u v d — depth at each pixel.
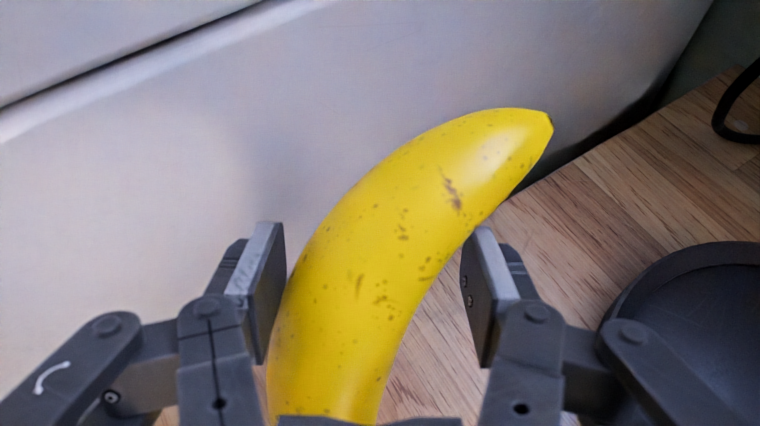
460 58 0.219
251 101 0.172
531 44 0.241
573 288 0.274
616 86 0.338
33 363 0.212
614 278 0.276
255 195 0.211
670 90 0.434
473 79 0.237
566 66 0.277
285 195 0.223
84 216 0.168
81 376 0.083
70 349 0.089
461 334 0.263
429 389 0.248
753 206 0.297
